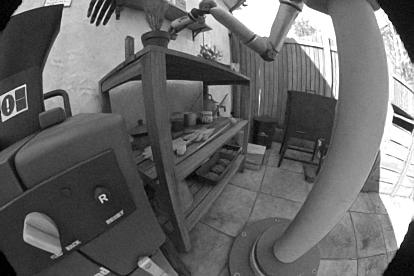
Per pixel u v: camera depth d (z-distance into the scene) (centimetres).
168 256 49.5
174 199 35.0
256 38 37.7
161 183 33.2
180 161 45.2
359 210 38.2
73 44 26.8
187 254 51.3
